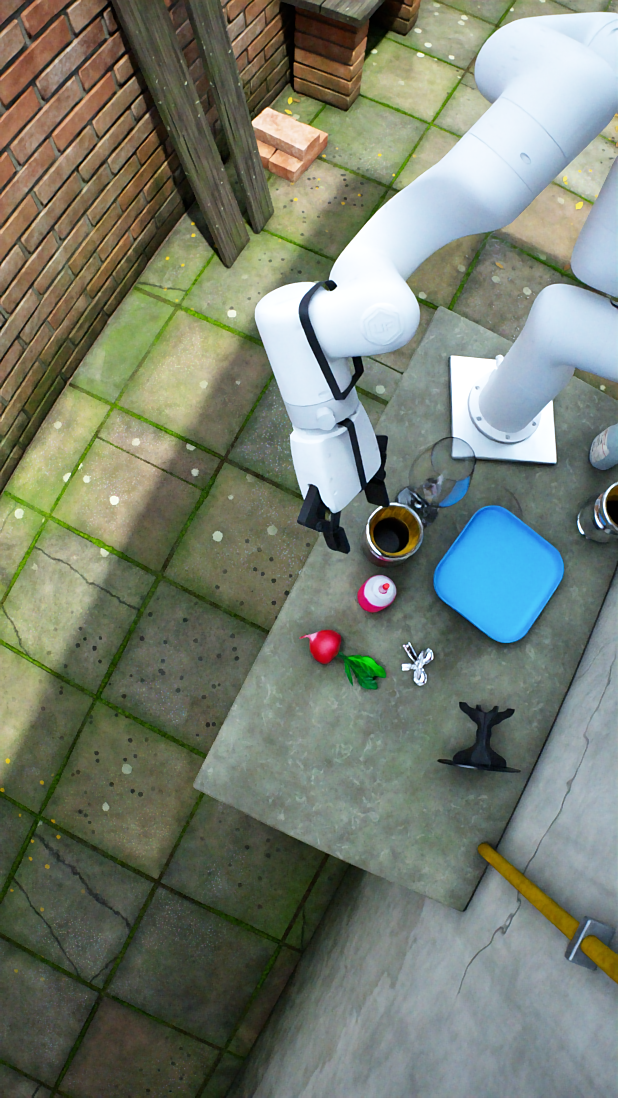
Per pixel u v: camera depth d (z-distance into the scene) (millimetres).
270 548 1805
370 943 1184
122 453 1816
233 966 1615
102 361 1855
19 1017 1537
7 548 1749
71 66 1105
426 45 2170
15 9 889
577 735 839
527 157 446
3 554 1745
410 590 938
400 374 1917
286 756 889
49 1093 1505
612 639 877
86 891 1618
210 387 1867
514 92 430
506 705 922
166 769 1690
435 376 994
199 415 1851
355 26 1642
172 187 1787
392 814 886
